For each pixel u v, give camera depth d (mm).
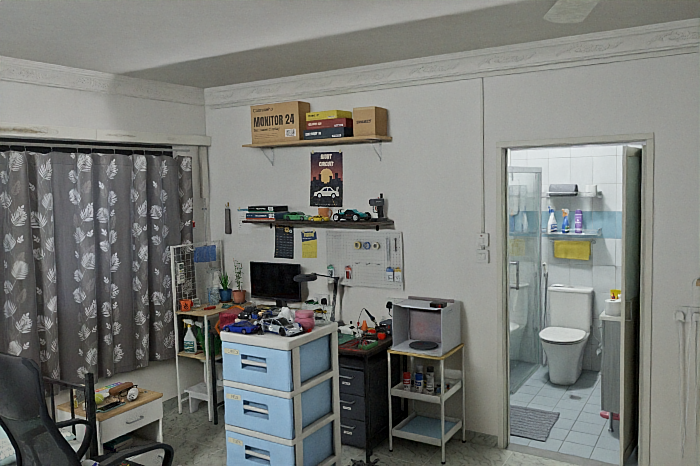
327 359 2921
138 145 4618
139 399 3547
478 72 3920
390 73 4215
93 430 2966
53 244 3959
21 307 3791
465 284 4105
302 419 2754
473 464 3854
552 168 5681
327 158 4603
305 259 4794
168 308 4806
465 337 4137
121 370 4485
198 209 5181
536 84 3748
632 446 3924
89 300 4196
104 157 4271
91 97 4282
